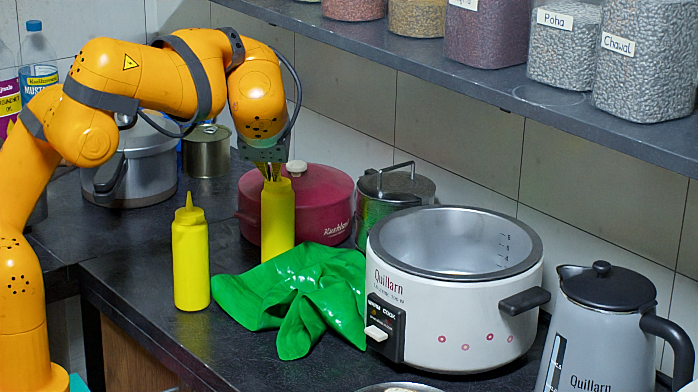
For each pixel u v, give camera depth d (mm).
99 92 1370
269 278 1847
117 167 1972
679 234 1549
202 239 1718
